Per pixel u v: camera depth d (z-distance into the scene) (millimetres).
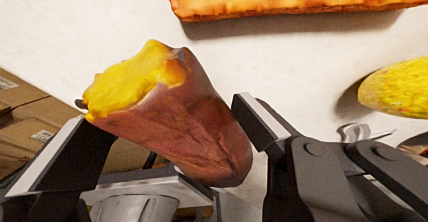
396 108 70
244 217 1243
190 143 54
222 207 1388
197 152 59
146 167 710
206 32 67
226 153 66
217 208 1362
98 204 388
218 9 51
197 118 50
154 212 337
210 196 507
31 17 60
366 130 124
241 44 72
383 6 53
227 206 1378
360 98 85
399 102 67
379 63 83
